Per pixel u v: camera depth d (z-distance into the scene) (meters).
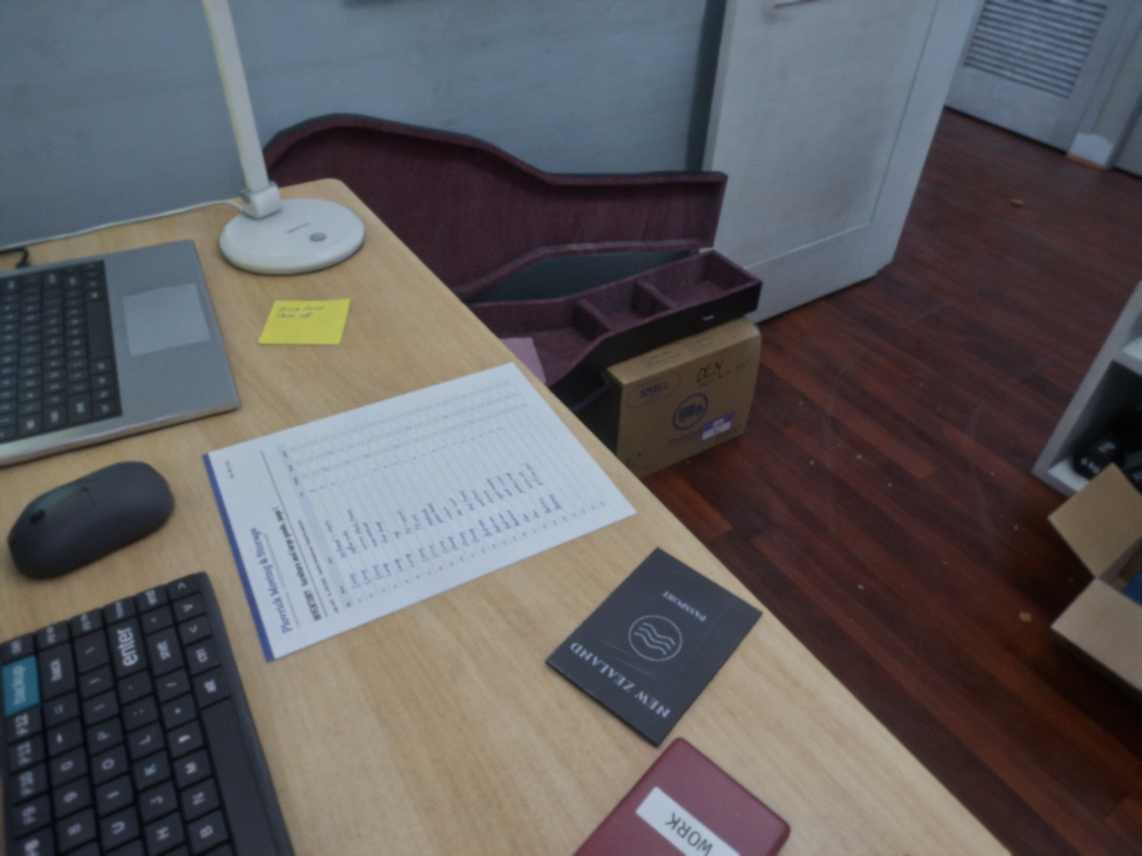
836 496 1.932
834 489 1.949
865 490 1.950
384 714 0.485
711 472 1.980
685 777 0.446
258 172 0.888
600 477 0.644
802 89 2.011
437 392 0.718
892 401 2.217
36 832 0.405
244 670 0.504
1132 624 1.450
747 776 0.463
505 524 0.602
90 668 0.476
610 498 0.626
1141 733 1.491
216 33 0.788
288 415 0.689
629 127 1.947
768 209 2.202
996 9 3.660
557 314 1.811
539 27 1.668
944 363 2.362
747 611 0.546
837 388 2.254
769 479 1.968
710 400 1.917
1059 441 1.925
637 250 1.900
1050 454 1.956
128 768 0.432
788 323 2.495
